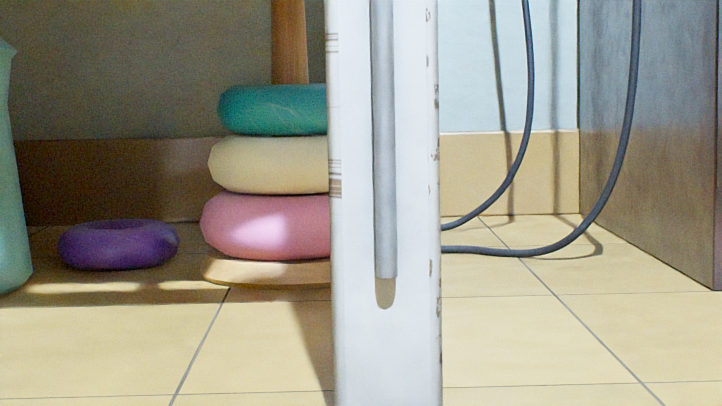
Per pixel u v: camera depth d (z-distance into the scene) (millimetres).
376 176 423
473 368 529
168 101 1078
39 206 1074
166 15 1069
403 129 429
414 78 427
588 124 1034
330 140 433
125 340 600
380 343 437
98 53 1072
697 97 718
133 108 1078
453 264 816
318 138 744
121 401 487
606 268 787
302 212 730
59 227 1068
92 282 774
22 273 755
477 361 541
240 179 742
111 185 1074
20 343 598
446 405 471
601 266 795
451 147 1075
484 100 1083
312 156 733
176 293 728
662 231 803
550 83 1082
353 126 428
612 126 943
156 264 827
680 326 606
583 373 516
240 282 738
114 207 1076
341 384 441
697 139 720
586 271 776
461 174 1078
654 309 650
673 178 774
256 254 741
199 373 530
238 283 739
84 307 690
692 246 735
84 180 1073
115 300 709
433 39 428
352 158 430
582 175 1064
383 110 418
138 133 1081
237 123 749
